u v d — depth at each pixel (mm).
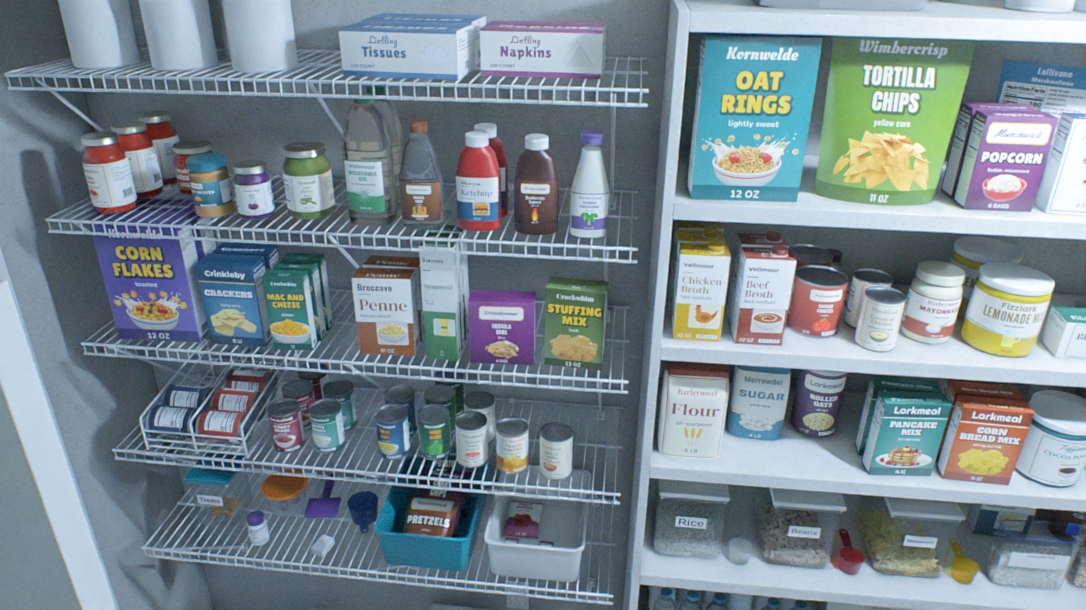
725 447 1733
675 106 1330
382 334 1678
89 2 1451
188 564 2452
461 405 2004
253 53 1449
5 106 1617
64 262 1823
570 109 1733
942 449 1648
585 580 2359
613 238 1856
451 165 1826
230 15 1429
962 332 1564
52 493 614
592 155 1443
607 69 1684
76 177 1846
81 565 653
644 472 1682
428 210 1526
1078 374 1455
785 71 1311
